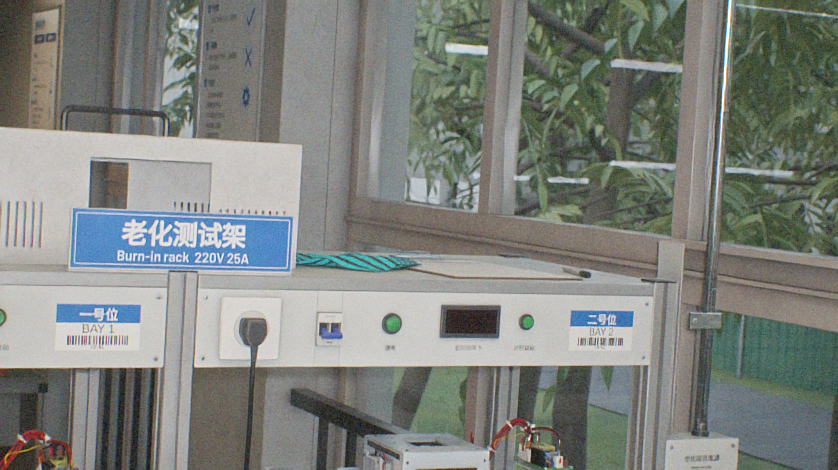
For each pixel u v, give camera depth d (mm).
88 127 6806
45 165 2159
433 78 9840
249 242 2182
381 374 4651
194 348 2220
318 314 2226
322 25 4495
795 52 13437
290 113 4473
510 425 2558
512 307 2363
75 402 2561
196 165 2447
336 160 4542
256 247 2186
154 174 2415
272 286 2199
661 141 12202
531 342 2381
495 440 2559
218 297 2166
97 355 2101
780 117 12931
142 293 2121
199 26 5120
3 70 7774
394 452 2404
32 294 2058
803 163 7385
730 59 2531
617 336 2445
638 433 2507
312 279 2223
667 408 2496
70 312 2081
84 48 6774
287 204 2343
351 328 2254
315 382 4564
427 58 9139
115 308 2106
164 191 2425
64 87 6750
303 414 4555
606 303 2433
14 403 6687
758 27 6622
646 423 2480
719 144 2537
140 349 2125
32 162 2149
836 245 12896
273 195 2330
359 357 2263
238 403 4691
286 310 2210
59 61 6769
